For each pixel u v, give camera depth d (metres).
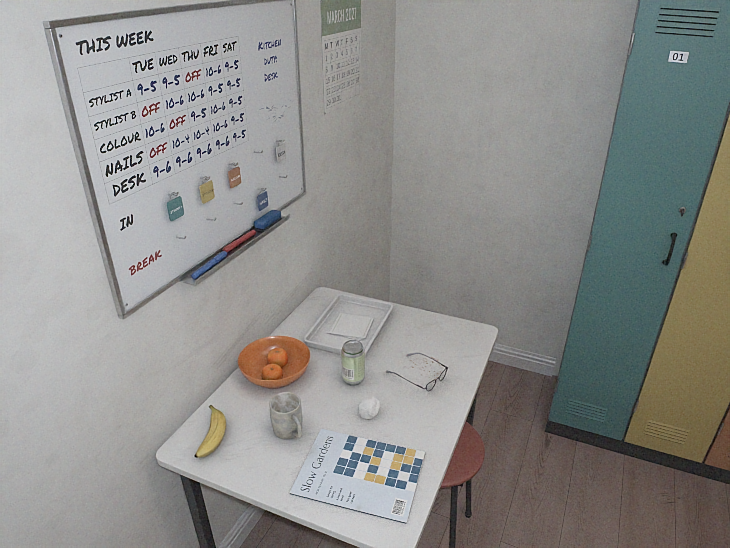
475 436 1.769
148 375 1.328
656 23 1.504
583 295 1.980
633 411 2.107
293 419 1.341
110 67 1.028
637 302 1.905
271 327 1.837
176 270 1.327
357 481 1.268
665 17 1.487
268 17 1.445
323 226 2.037
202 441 1.382
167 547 1.541
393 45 2.279
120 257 1.155
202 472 1.296
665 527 1.963
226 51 1.323
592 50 1.993
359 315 1.870
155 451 1.409
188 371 1.471
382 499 1.224
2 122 0.872
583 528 1.970
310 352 1.699
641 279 1.861
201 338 1.495
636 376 2.037
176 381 1.433
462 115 2.314
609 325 1.990
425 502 1.222
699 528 1.953
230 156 1.426
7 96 0.870
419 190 2.563
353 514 1.196
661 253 1.792
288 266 1.857
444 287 2.753
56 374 1.076
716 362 1.880
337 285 2.268
